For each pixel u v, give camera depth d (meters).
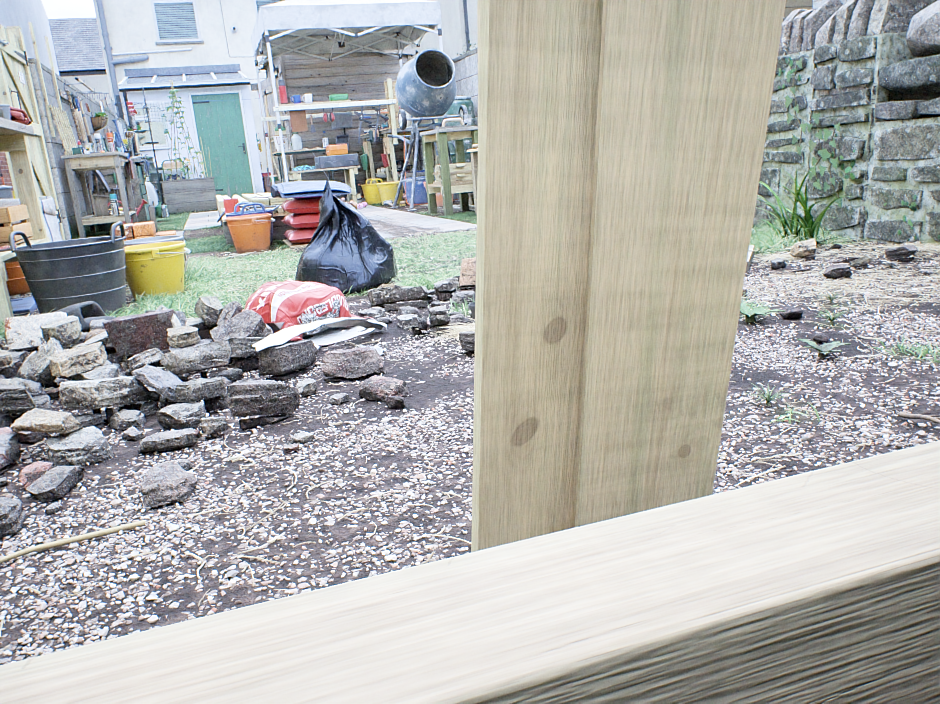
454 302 2.630
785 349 1.760
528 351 0.550
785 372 1.595
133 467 1.379
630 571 0.166
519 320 0.536
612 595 0.158
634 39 0.462
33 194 3.574
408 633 0.151
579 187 0.511
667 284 0.544
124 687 0.142
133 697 0.139
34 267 2.810
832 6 3.600
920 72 2.904
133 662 0.149
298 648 0.149
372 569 0.967
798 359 1.684
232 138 15.258
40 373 1.886
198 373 1.999
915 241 3.020
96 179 8.752
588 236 0.530
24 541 1.125
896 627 0.163
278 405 1.551
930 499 0.186
